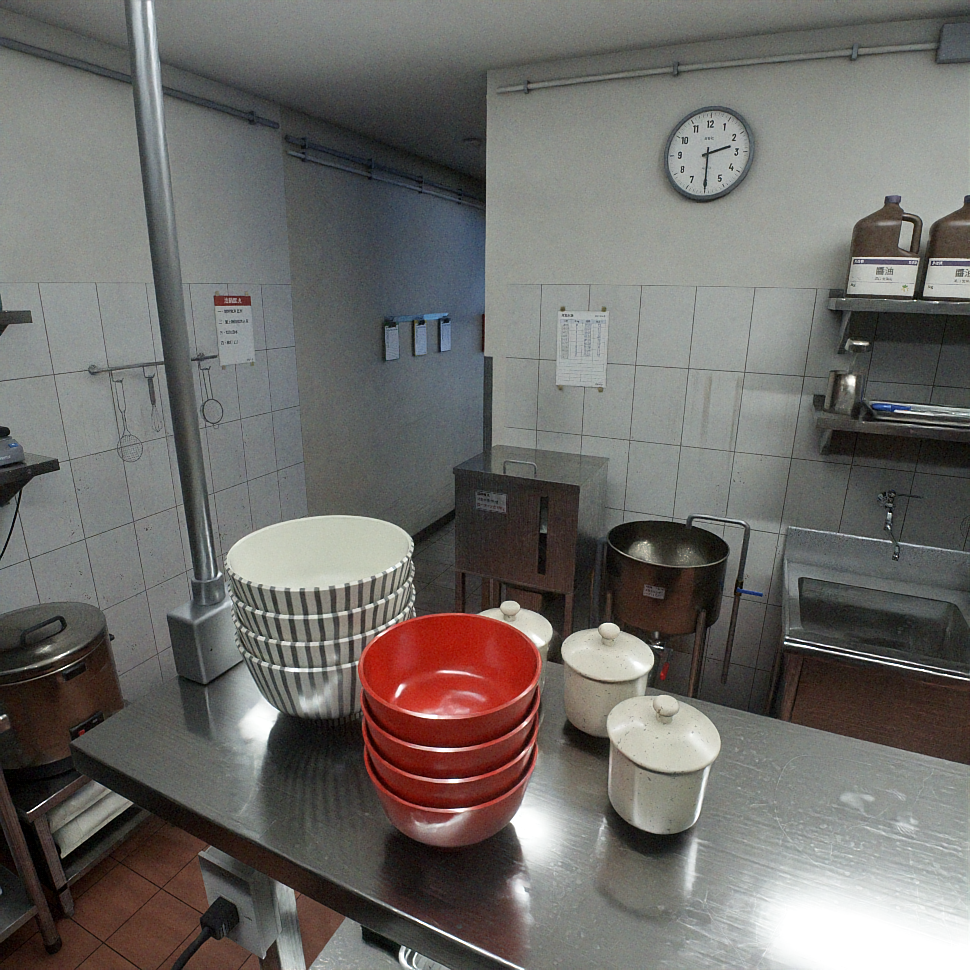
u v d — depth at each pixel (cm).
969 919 35.0
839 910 36.0
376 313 361.8
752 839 41.3
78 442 210.4
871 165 186.9
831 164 191.5
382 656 41.7
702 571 201.9
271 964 71.2
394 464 402.8
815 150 192.3
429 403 434.0
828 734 51.5
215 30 190.4
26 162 181.6
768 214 203.0
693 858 39.9
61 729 165.6
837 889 37.4
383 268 361.8
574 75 216.6
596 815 43.4
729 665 251.7
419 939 35.9
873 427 180.9
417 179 376.4
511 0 171.7
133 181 214.6
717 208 209.1
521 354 254.3
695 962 33.2
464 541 232.3
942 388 194.8
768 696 241.5
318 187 302.1
